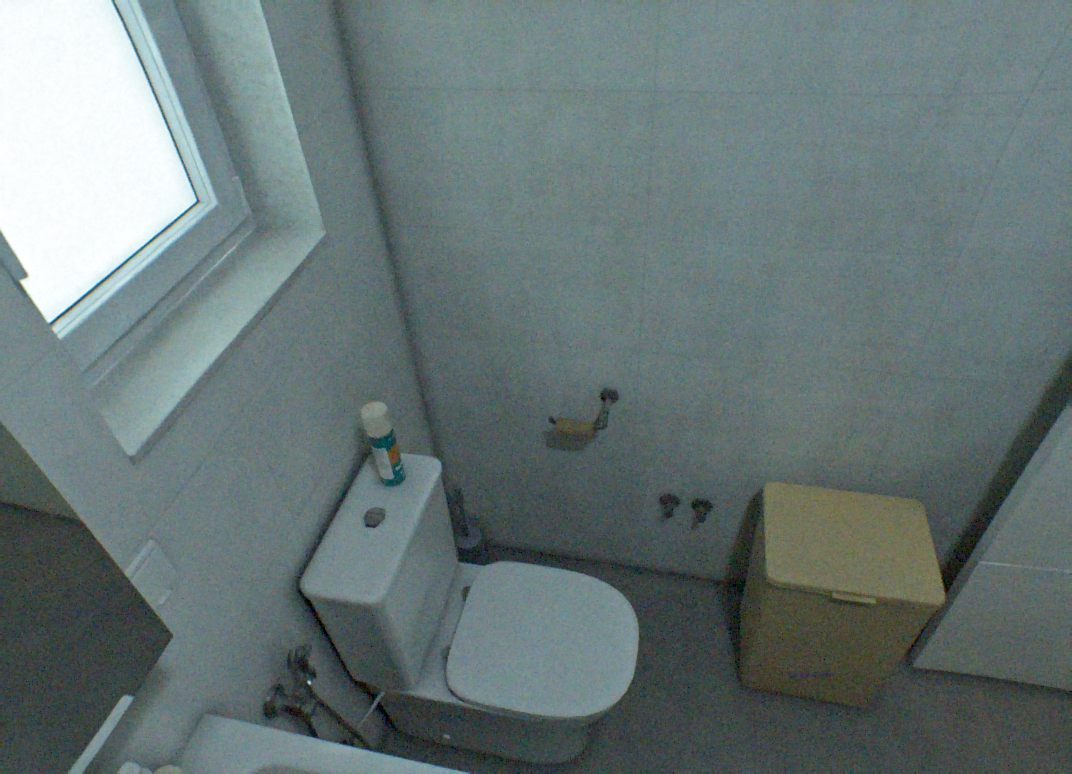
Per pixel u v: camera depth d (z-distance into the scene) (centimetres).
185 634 105.9
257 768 105.8
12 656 61.2
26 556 61.0
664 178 136.6
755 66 119.7
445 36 128.0
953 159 122.5
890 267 138.4
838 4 111.0
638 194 140.0
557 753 176.2
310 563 138.6
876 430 166.5
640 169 136.5
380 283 159.9
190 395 100.5
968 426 159.7
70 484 82.6
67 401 81.0
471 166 144.2
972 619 176.2
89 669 69.2
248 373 114.6
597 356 170.5
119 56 103.7
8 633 60.5
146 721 99.6
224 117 122.2
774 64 118.8
